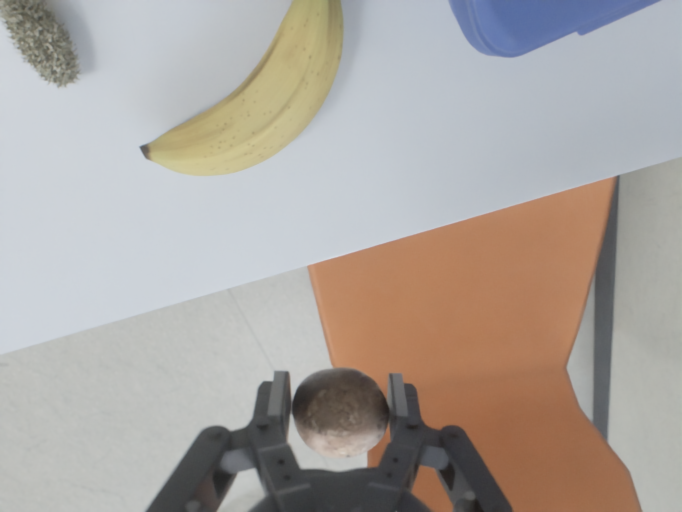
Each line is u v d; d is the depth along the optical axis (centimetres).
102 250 39.3
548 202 77.3
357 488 21.8
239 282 43.9
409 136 40.4
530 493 82.3
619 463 86.7
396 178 42.1
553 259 84.2
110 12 31.1
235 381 133.3
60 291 40.3
